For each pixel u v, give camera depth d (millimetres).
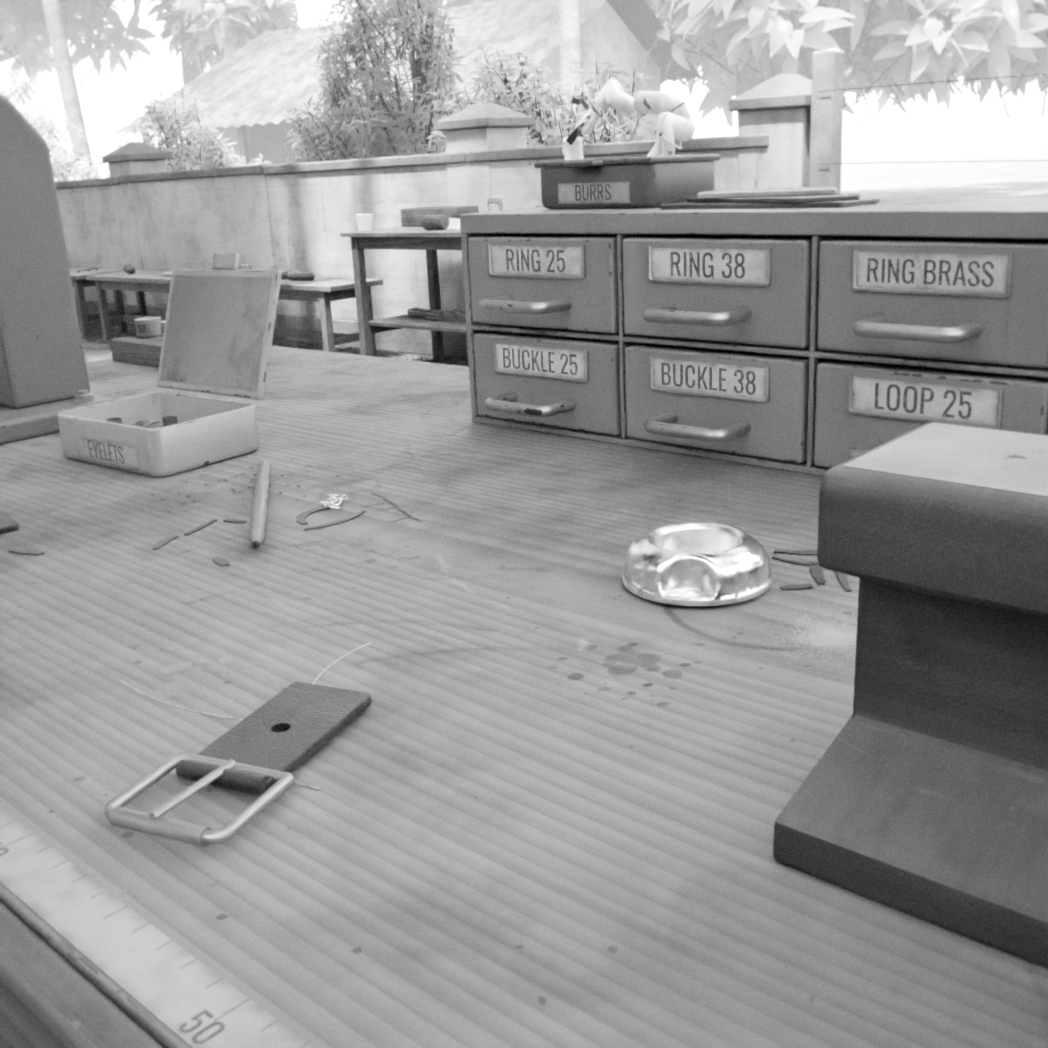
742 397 615
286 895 270
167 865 284
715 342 627
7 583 496
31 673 402
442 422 770
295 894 271
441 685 378
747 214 588
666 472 621
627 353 661
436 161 5856
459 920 258
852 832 261
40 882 278
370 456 687
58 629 441
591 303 670
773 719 344
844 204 590
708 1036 220
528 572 479
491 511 566
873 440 566
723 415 628
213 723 359
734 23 16923
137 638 429
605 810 300
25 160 781
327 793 315
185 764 319
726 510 549
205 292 743
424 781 319
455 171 5804
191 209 7478
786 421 602
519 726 348
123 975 244
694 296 621
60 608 463
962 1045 213
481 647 406
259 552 521
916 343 543
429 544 521
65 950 254
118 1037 226
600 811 300
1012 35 16882
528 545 513
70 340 829
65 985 242
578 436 706
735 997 230
